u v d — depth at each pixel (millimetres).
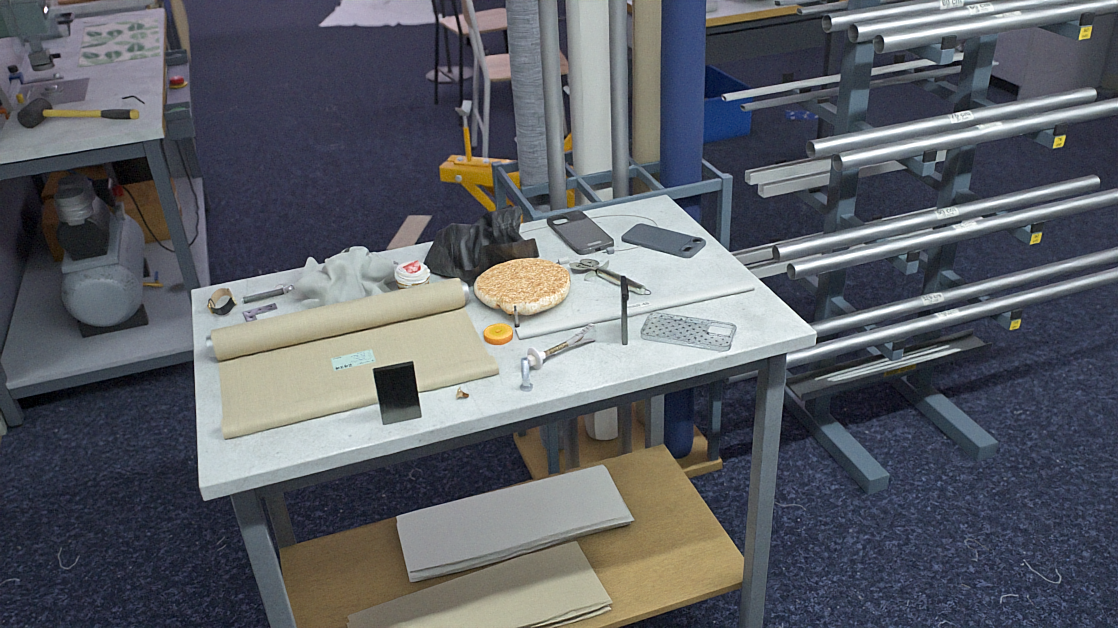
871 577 2255
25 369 2904
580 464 2603
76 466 2752
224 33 6670
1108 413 2718
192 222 3724
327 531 2477
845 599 2204
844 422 2743
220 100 5448
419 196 4204
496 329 1638
